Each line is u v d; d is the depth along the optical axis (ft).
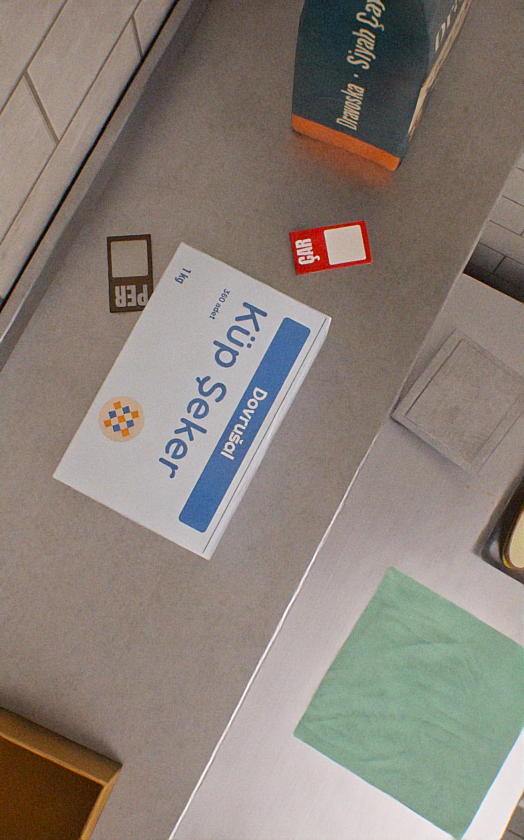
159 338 2.365
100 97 2.410
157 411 2.342
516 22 2.667
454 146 2.621
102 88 2.395
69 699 2.431
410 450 5.194
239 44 2.656
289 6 2.671
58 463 2.506
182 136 2.621
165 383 2.351
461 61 2.652
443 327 5.281
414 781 4.970
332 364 2.543
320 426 2.521
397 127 2.361
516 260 5.657
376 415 2.526
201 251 2.396
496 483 5.173
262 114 2.630
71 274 2.571
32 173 2.253
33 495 2.496
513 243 5.475
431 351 5.263
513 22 2.667
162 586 2.467
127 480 2.321
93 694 2.432
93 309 2.559
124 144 2.574
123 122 2.506
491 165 2.614
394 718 5.011
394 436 5.203
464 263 2.580
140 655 2.445
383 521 5.144
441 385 5.105
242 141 2.620
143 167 2.610
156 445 2.332
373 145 2.507
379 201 2.600
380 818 4.951
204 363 2.358
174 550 2.479
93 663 2.442
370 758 4.985
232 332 2.368
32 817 2.384
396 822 4.949
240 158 2.614
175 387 2.350
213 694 2.433
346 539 5.132
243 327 2.370
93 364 2.540
